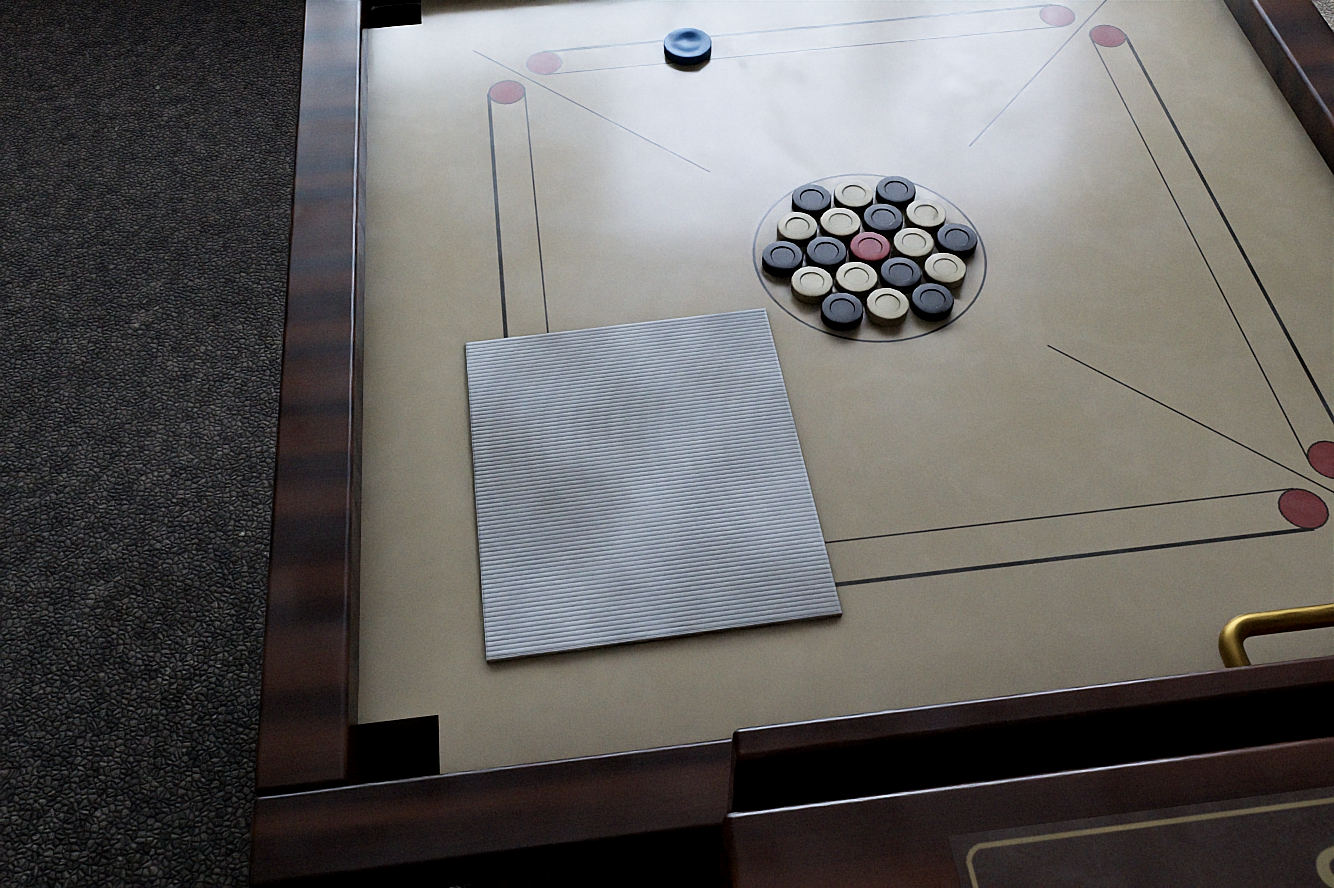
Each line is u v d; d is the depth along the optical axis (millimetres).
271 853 669
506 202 990
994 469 836
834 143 1023
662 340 901
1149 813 470
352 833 674
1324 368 880
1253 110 1037
